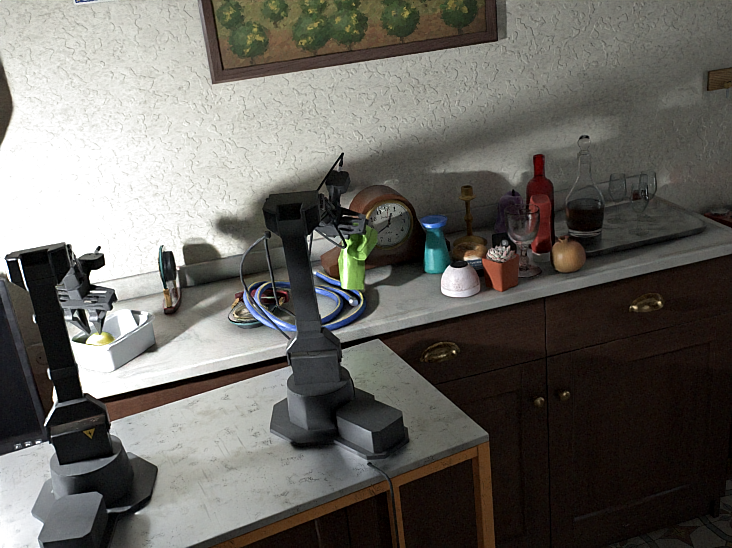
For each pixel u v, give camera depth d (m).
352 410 1.526
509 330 2.037
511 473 2.201
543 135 2.394
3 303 1.884
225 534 1.329
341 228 1.875
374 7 2.126
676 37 2.406
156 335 1.969
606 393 2.195
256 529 1.355
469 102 2.295
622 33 2.354
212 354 1.846
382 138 2.260
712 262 2.142
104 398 1.800
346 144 2.237
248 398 1.712
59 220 2.094
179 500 1.419
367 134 2.244
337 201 1.852
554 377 2.126
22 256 1.339
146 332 1.897
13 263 1.335
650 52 2.399
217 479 1.463
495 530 2.251
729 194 2.653
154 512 1.396
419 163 2.316
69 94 1.999
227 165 2.166
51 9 1.925
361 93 2.200
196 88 2.077
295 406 1.563
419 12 2.163
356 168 2.269
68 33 1.952
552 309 2.052
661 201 2.458
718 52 2.463
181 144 2.114
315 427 1.558
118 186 2.106
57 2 1.923
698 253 2.091
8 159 2.010
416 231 2.183
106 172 2.086
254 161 2.182
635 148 2.496
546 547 2.325
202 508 1.392
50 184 2.058
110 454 1.425
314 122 2.192
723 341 2.246
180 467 1.509
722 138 2.572
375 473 1.431
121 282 2.172
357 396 1.656
